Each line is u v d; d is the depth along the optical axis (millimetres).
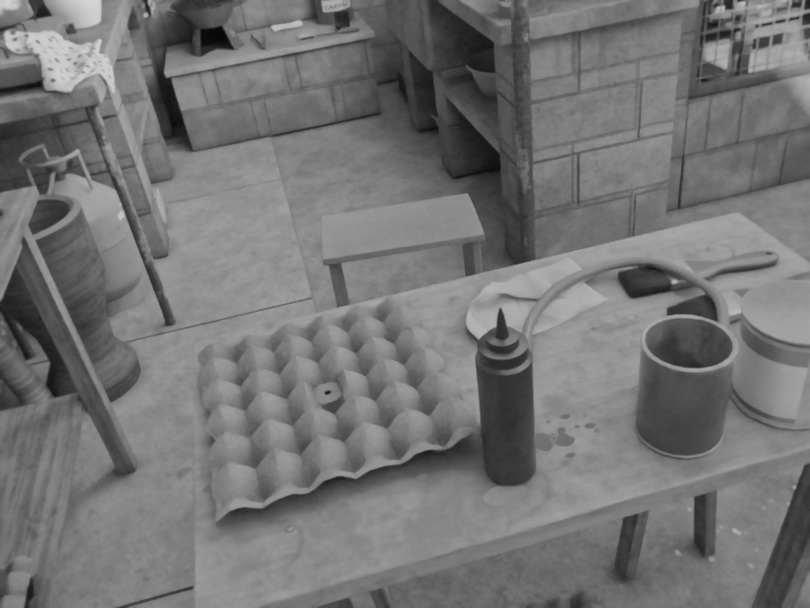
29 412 1783
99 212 2402
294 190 3266
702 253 1091
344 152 3547
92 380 1767
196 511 803
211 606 704
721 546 1560
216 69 3584
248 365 955
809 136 2668
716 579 1500
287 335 971
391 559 722
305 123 3827
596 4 2044
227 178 3444
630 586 1510
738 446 785
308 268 2702
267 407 873
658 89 2258
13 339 2494
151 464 1959
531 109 2011
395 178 3239
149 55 3778
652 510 1655
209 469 853
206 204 3240
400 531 748
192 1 3720
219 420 863
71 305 1996
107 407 1828
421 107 3561
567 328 985
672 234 1143
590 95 2214
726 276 1036
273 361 967
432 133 3605
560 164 2315
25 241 1551
